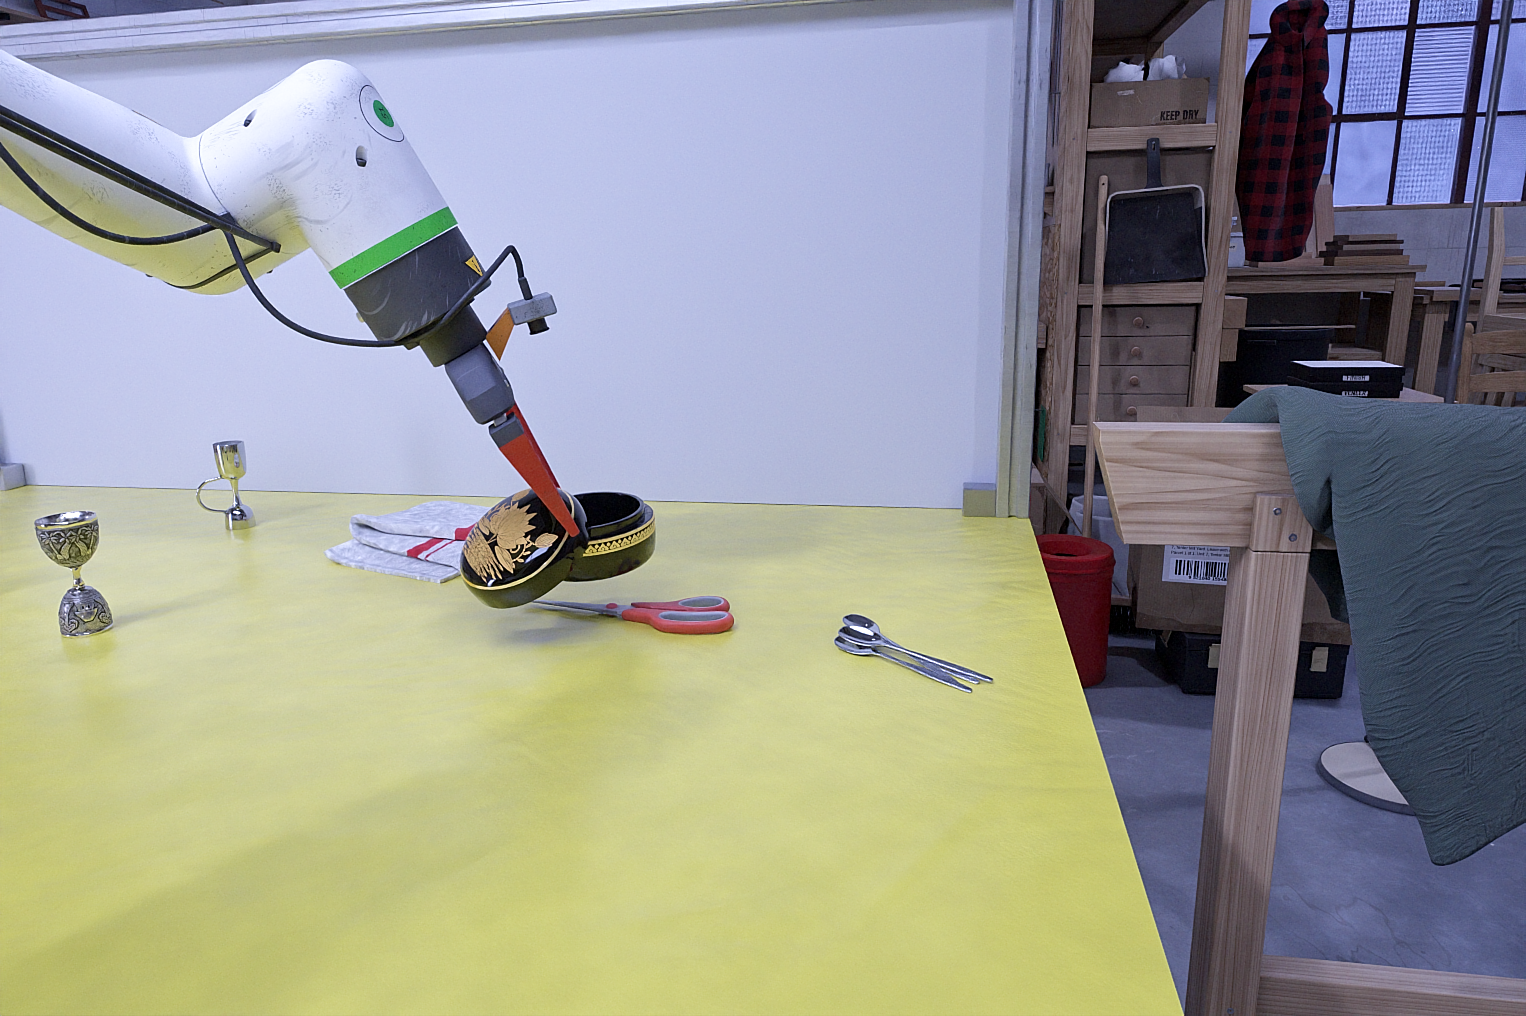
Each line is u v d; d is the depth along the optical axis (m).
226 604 0.952
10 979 0.451
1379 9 5.211
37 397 1.475
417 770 0.629
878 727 0.672
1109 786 0.591
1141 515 0.951
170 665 0.807
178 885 0.517
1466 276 1.877
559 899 0.498
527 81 1.221
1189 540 0.949
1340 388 2.905
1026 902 0.487
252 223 0.708
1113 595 3.009
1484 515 0.859
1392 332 4.835
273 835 0.561
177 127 1.326
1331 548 0.928
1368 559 0.871
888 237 1.182
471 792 0.601
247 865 0.533
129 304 1.406
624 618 0.882
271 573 1.046
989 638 0.823
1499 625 0.876
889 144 1.156
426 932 0.476
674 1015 0.420
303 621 0.901
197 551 1.135
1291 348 4.422
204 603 0.956
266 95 0.687
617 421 1.305
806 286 1.215
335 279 0.732
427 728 0.686
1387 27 5.207
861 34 1.134
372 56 1.251
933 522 1.185
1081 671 2.616
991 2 1.100
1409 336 5.473
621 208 1.236
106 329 1.423
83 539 0.859
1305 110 3.246
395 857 0.537
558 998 0.431
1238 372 4.580
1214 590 2.533
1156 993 0.426
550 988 0.437
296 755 0.652
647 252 1.243
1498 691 0.887
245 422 1.416
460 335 0.760
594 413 1.309
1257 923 1.018
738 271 1.226
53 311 1.433
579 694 0.735
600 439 1.316
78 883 0.520
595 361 1.291
